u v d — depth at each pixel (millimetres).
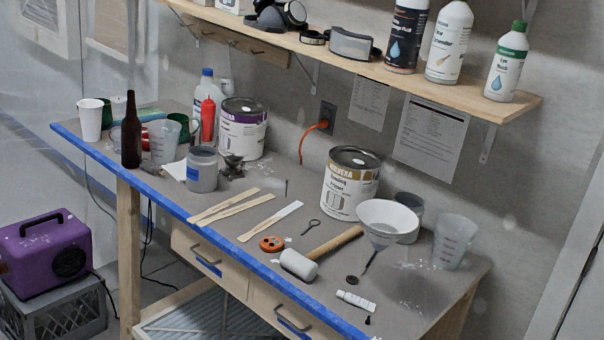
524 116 1446
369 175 1613
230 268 1538
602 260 1410
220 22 1749
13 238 2029
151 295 2577
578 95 1345
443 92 1326
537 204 1486
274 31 1648
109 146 1937
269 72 2037
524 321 1604
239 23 1719
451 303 1396
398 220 1308
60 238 2066
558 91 1373
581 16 1295
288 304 1406
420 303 1376
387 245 1264
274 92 2047
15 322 2116
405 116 1691
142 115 2216
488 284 1652
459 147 1596
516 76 1284
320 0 1793
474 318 1717
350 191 1628
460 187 1629
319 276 1422
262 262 1445
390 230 1311
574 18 1306
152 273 2721
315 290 1370
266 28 1645
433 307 1369
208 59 2252
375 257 1532
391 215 1320
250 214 1651
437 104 1607
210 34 2175
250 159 1963
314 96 1920
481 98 1322
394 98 1701
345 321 1282
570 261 1450
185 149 1992
